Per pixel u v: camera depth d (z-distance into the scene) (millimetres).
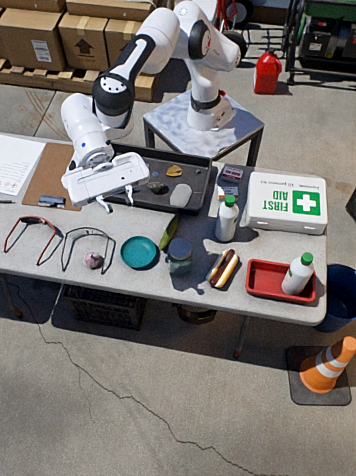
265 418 1890
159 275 1426
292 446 1831
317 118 2846
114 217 1549
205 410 1910
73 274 1431
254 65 3136
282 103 2924
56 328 2115
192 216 1547
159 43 1115
